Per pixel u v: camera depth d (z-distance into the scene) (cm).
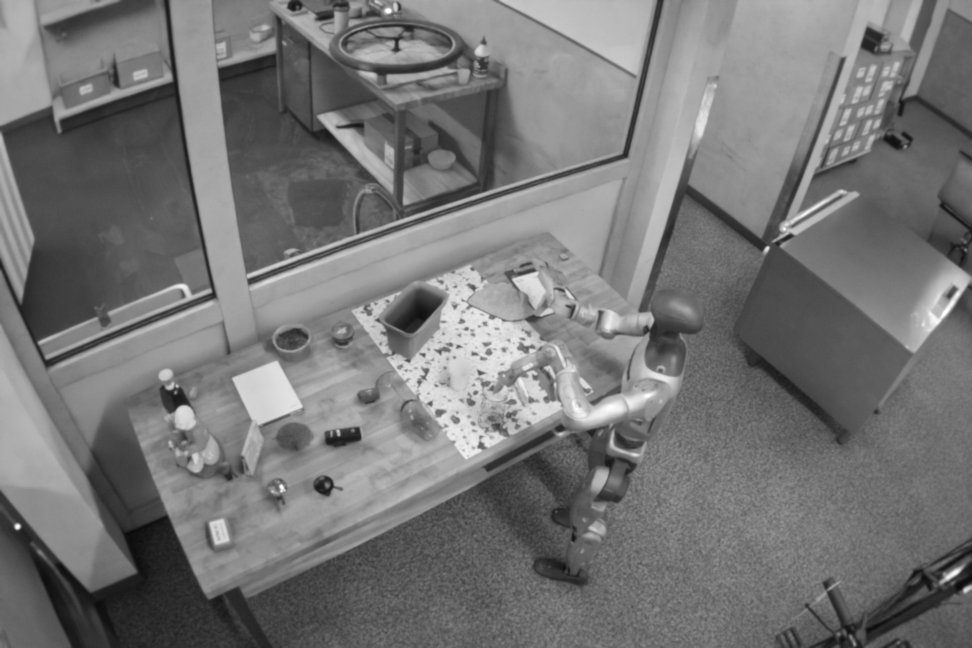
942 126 620.5
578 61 290.0
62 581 212.3
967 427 314.6
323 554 219.5
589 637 228.6
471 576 242.6
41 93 437.2
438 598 234.8
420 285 212.2
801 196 380.6
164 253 348.4
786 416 310.9
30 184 385.7
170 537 236.0
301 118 438.7
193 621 213.7
